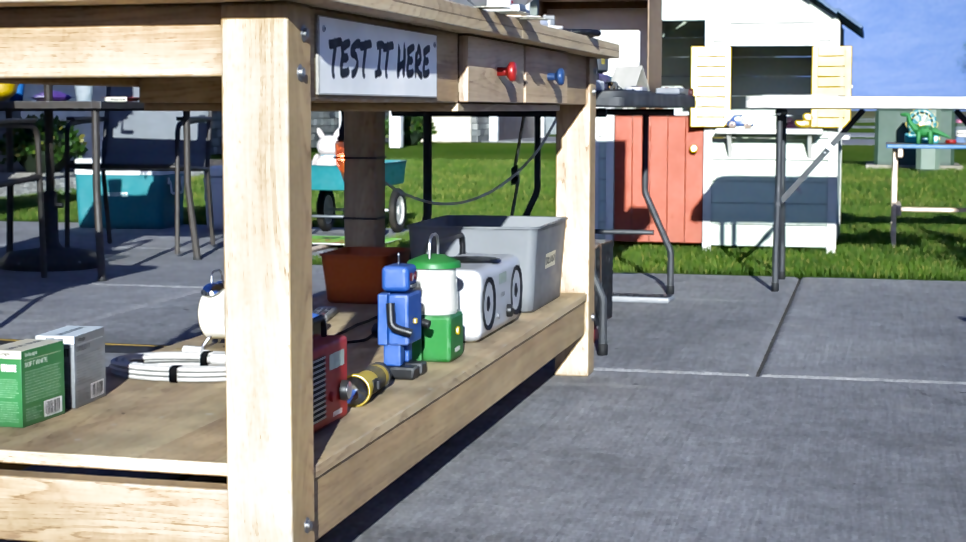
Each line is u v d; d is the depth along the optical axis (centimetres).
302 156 207.6
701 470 313.4
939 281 659.4
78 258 699.5
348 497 232.7
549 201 1201.4
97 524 215.8
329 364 243.3
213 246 820.0
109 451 225.3
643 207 803.1
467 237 379.7
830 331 510.1
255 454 207.4
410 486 299.8
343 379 249.1
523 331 348.3
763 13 781.0
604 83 496.2
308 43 208.7
